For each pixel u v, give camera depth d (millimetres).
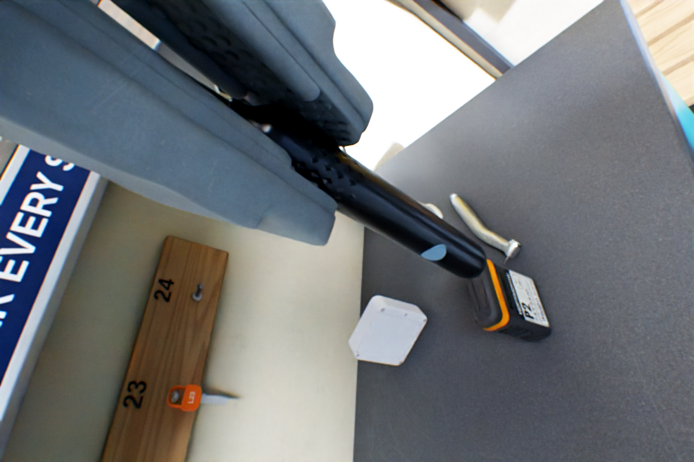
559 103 390
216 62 83
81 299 371
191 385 374
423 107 857
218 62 83
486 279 306
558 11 962
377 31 851
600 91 356
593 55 374
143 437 352
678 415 243
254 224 71
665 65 767
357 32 803
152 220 435
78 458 331
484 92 487
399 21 925
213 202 63
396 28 905
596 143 344
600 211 323
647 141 309
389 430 443
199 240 460
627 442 260
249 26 64
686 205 274
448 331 418
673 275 268
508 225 396
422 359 436
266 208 73
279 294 499
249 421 425
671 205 282
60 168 218
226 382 425
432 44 986
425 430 402
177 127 55
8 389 175
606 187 325
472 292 310
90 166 59
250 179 68
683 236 270
